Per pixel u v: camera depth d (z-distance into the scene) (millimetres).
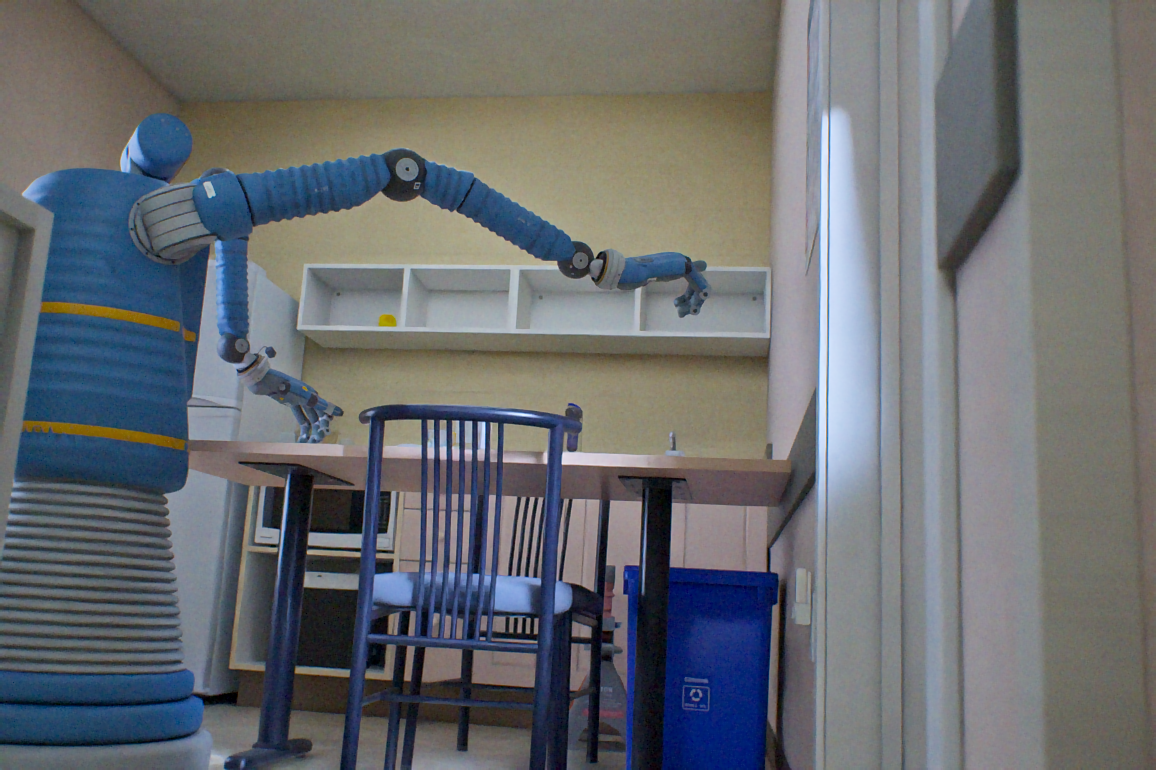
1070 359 561
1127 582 535
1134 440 548
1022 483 577
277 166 5001
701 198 4646
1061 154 583
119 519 2117
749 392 4445
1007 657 607
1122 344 559
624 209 4691
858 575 1670
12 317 1076
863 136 1810
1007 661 607
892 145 1787
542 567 2238
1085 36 594
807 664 2009
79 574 2039
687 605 2782
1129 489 544
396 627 3864
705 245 4600
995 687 632
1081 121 585
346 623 4003
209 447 2470
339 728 3494
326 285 4748
